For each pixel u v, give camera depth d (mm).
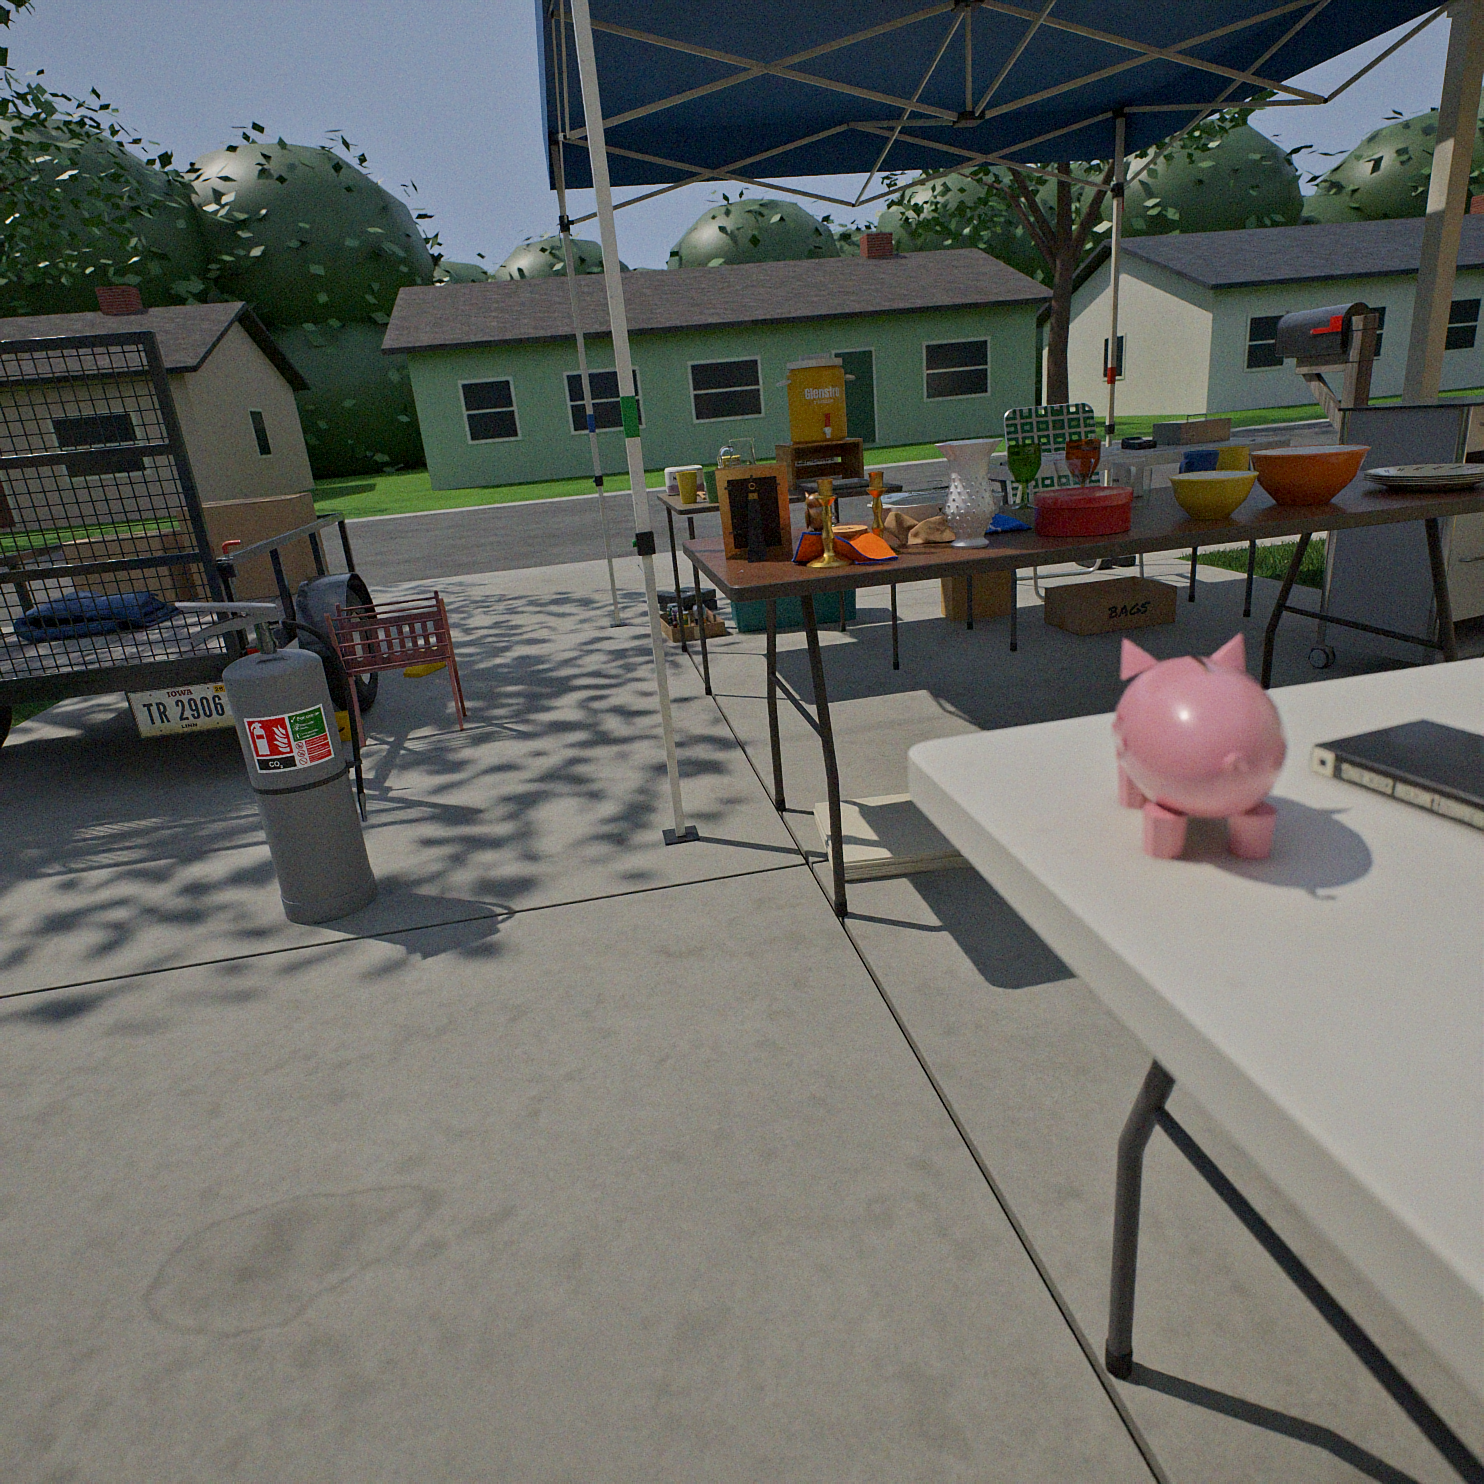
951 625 4481
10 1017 1940
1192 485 1933
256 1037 1797
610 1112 1516
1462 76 3538
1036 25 2887
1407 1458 942
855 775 2790
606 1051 1665
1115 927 539
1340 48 3560
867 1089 1515
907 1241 1236
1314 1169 388
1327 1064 420
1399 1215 346
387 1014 1832
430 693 4127
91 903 2419
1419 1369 1023
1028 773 764
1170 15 3944
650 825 2576
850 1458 988
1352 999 461
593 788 2876
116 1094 1671
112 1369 1161
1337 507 1969
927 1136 1408
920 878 2161
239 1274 1279
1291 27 3767
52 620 3657
